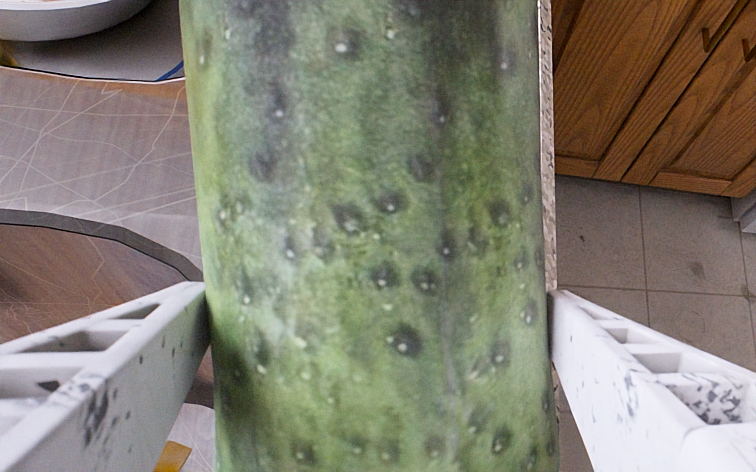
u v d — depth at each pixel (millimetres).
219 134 93
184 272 175
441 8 99
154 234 173
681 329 1275
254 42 89
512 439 113
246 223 92
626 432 89
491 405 109
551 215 233
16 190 164
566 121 995
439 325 102
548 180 236
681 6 794
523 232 115
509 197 112
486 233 108
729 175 1219
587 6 779
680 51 868
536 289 120
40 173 167
